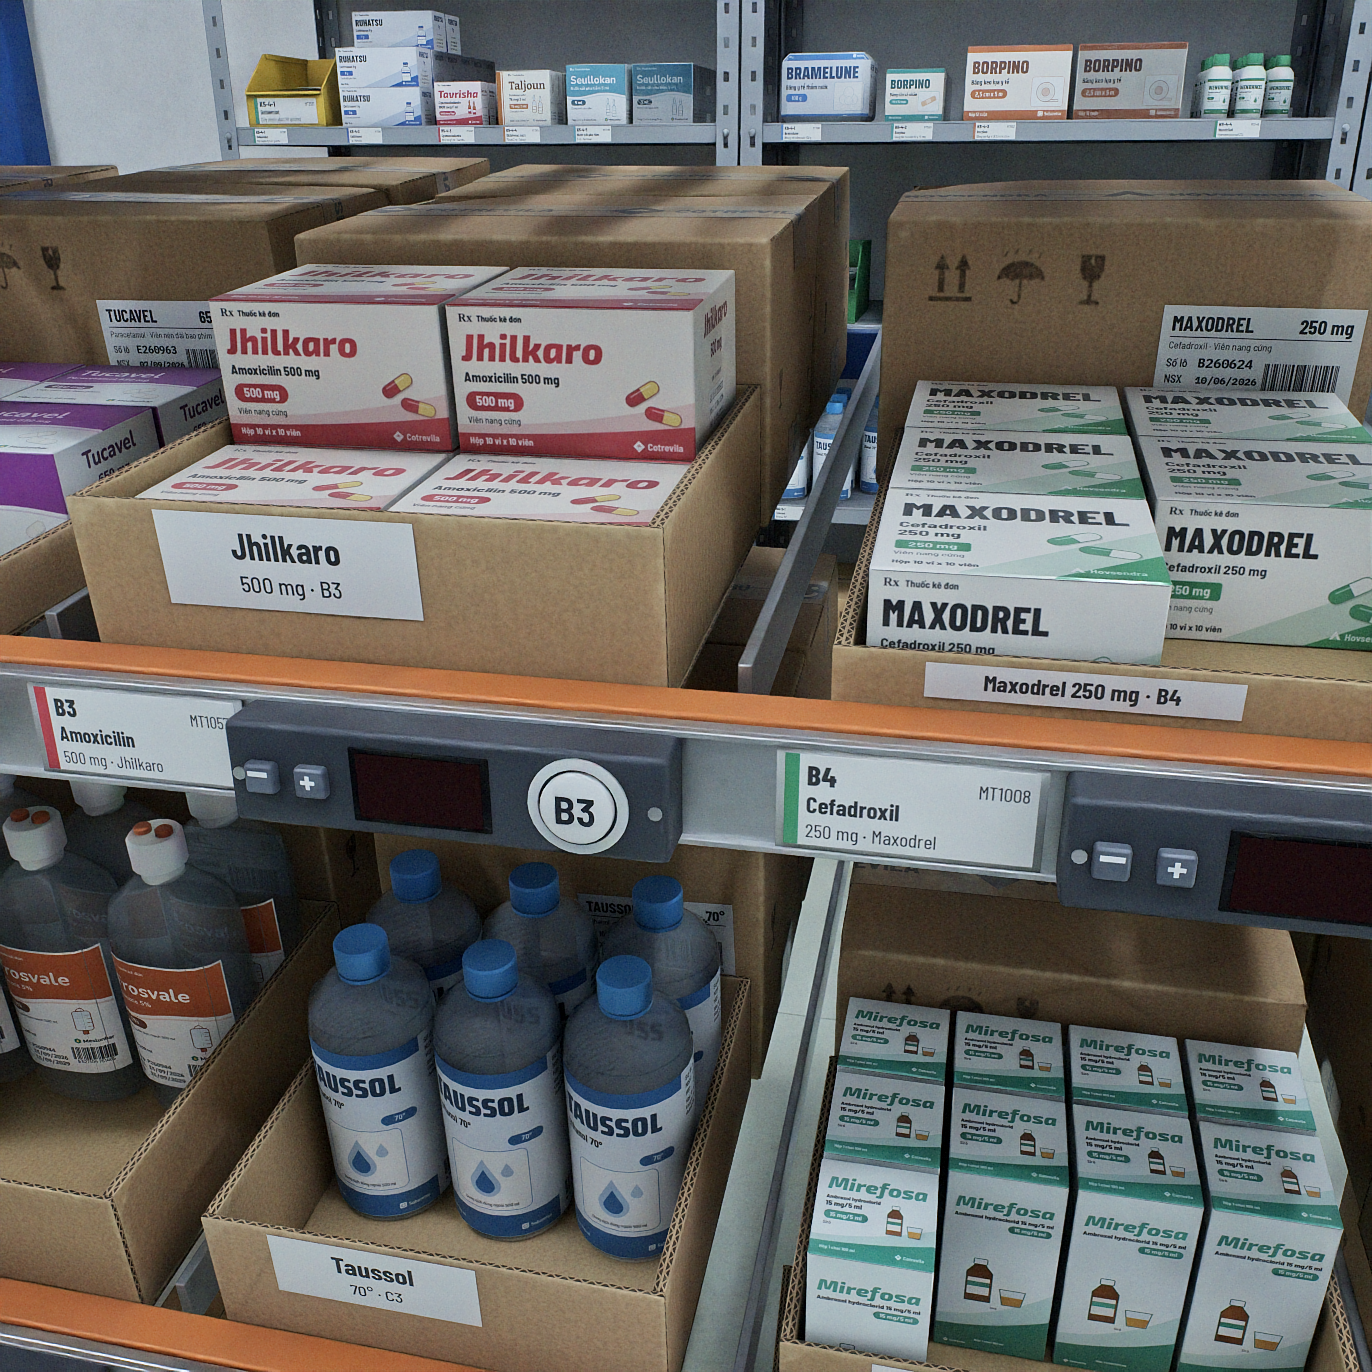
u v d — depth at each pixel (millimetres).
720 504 583
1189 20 2373
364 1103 717
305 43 2723
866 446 2433
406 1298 653
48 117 2900
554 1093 717
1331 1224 595
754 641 522
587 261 658
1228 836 417
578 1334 638
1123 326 693
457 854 828
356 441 607
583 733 472
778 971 891
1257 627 548
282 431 613
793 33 2520
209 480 568
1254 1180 619
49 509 647
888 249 703
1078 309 694
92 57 2830
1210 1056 693
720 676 892
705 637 572
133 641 550
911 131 2121
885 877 807
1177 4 2368
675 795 467
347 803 486
